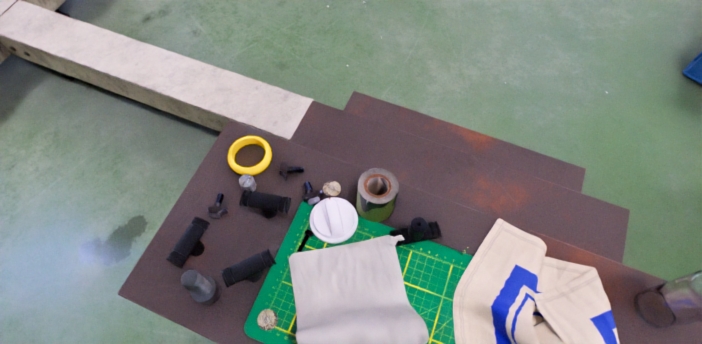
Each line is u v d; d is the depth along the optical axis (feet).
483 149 3.729
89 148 4.721
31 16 4.792
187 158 4.645
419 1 5.669
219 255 1.700
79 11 5.682
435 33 5.408
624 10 5.547
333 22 5.517
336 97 4.979
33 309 3.950
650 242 4.154
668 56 5.192
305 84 5.071
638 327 1.557
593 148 4.632
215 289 1.574
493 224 1.742
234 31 5.473
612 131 4.726
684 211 4.293
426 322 1.567
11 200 4.451
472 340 1.534
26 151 4.716
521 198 2.654
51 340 3.826
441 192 2.680
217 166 1.879
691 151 4.599
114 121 4.878
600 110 4.853
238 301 1.619
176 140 4.750
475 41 5.340
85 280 4.063
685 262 4.063
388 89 5.021
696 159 4.555
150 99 4.551
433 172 2.743
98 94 5.055
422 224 1.608
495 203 2.642
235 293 1.632
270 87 4.290
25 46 4.703
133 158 4.655
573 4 5.610
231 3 5.704
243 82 4.325
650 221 4.250
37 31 4.688
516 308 1.495
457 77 5.088
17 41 4.641
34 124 4.876
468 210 1.771
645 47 5.261
